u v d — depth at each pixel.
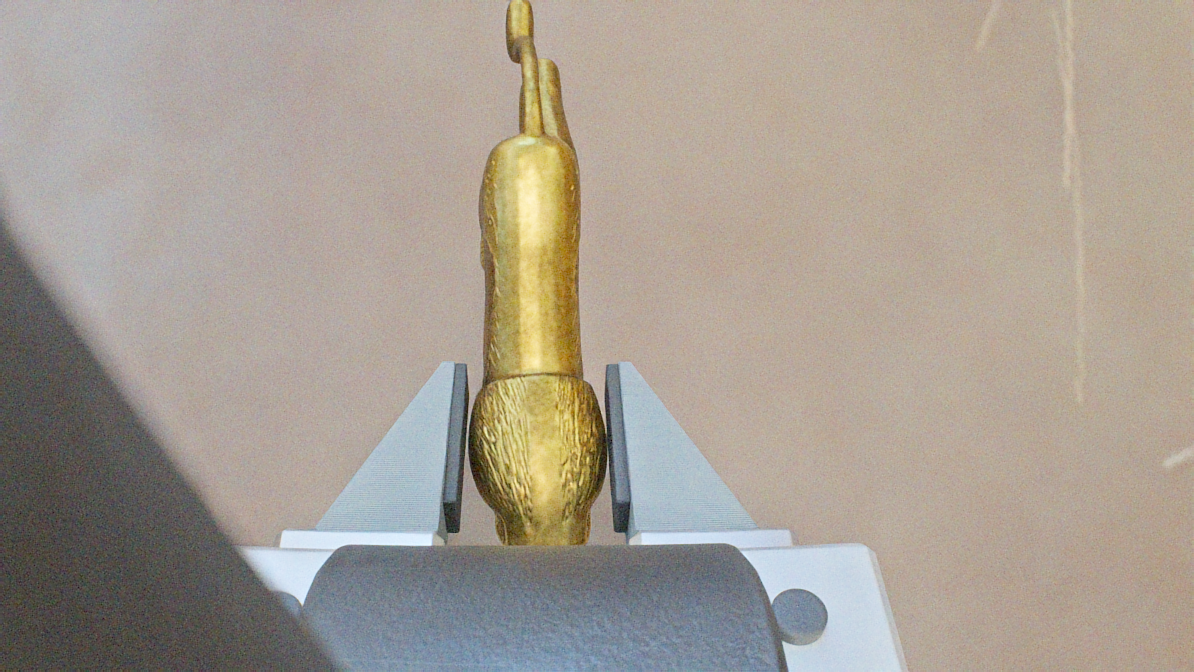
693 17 0.292
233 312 0.266
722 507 0.128
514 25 0.160
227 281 0.268
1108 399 0.272
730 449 0.264
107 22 0.286
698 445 0.264
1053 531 0.262
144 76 0.281
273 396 0.262
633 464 0.133
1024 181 0.286
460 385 0.146
